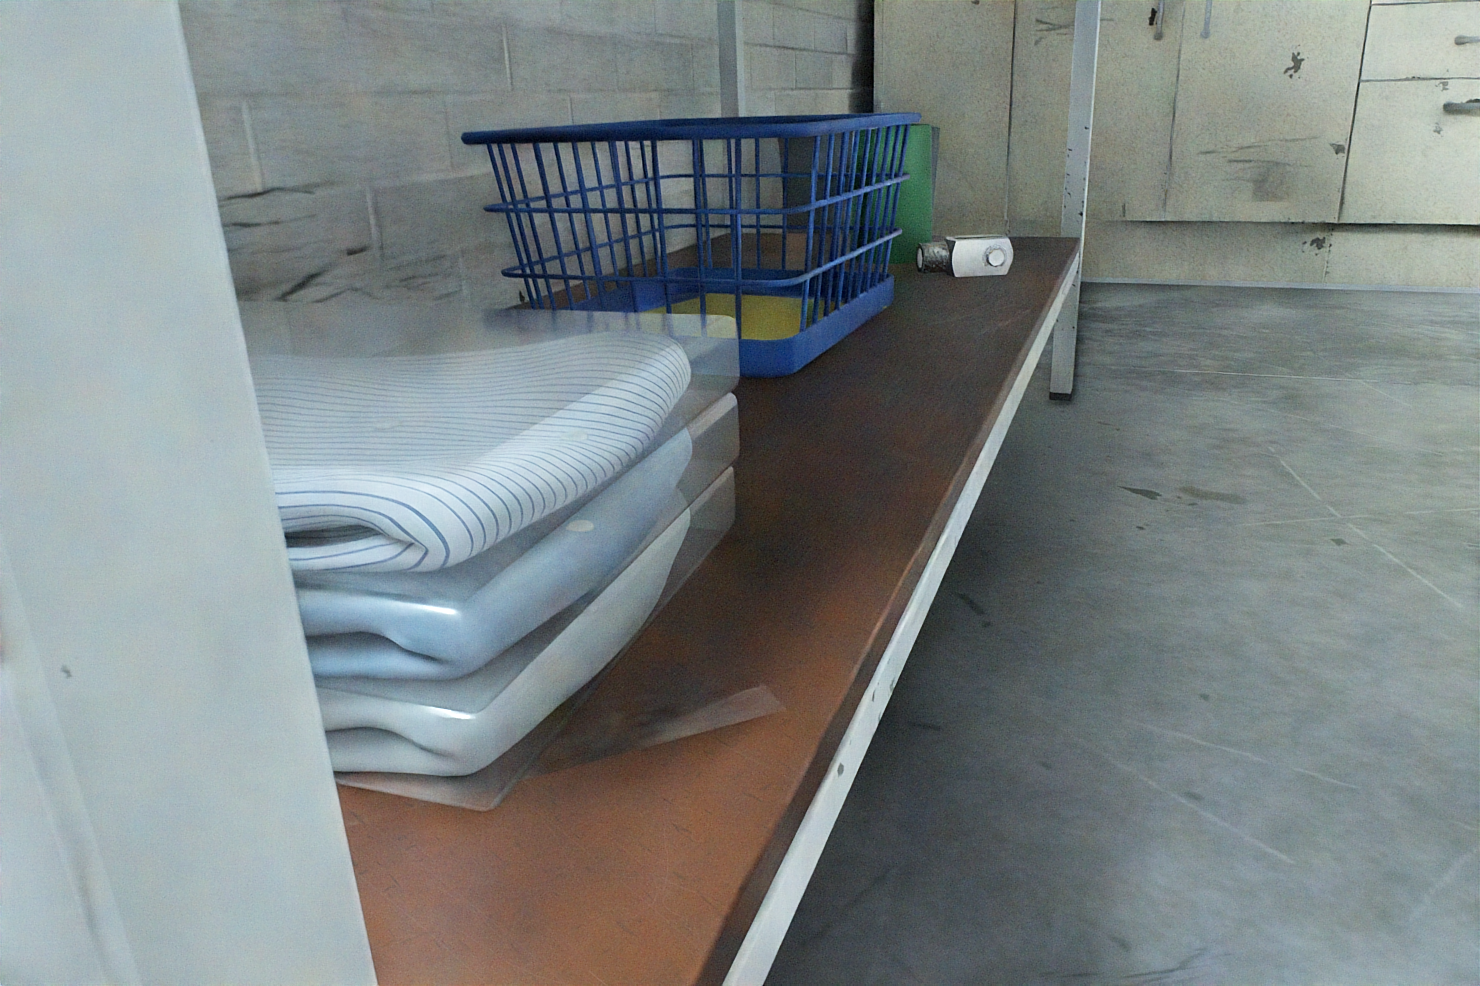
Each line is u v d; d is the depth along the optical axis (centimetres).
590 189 95.0
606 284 120.2
